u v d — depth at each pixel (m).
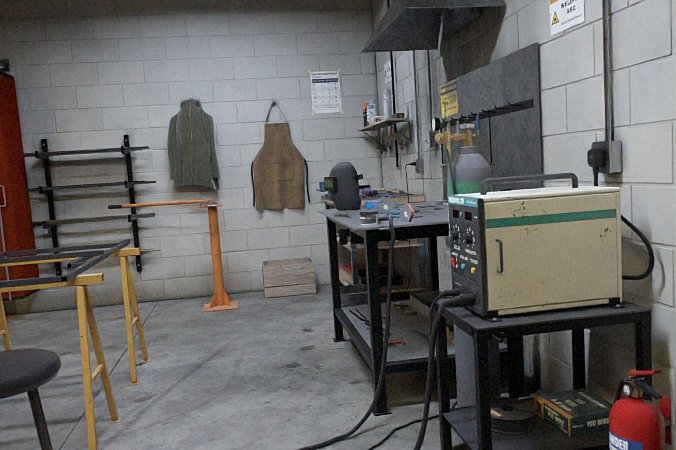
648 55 1.904
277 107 5.466
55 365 1.725
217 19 5.316
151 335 4.252
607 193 1.972
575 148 2.362
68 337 4.350
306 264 5.219
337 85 5.534
